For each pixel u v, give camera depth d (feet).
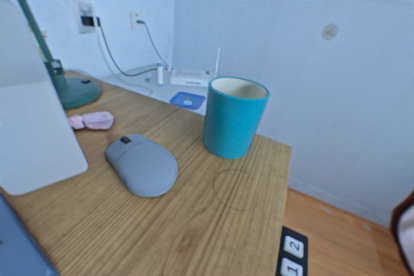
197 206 0.598
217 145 0.767
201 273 0.437
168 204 0.591
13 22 0.340
